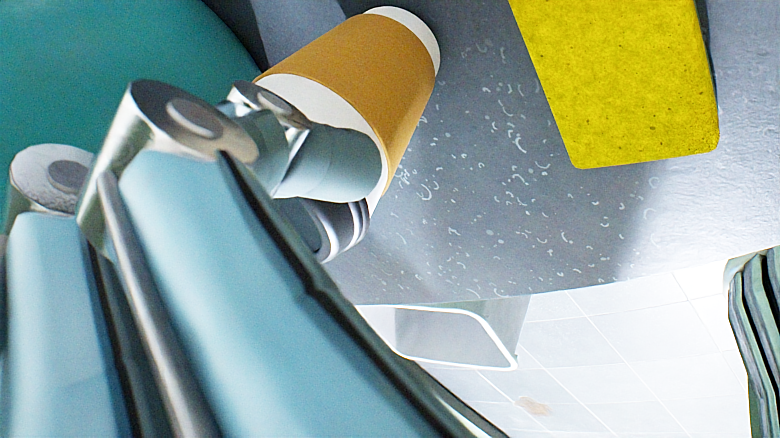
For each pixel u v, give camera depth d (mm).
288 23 265
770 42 179
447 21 228
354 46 191
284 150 66
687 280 1451
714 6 182
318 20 256
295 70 171
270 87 162
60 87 158
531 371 2028
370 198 159
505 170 255
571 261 269
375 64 187
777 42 178
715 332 1520
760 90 188
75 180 54
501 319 1139
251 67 272
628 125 183
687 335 1573
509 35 220
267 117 65
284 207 151
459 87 242
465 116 248
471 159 260
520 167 250
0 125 132
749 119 195
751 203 212
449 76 241
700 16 186
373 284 356
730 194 214
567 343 1823
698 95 168
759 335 450
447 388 2423
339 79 171
